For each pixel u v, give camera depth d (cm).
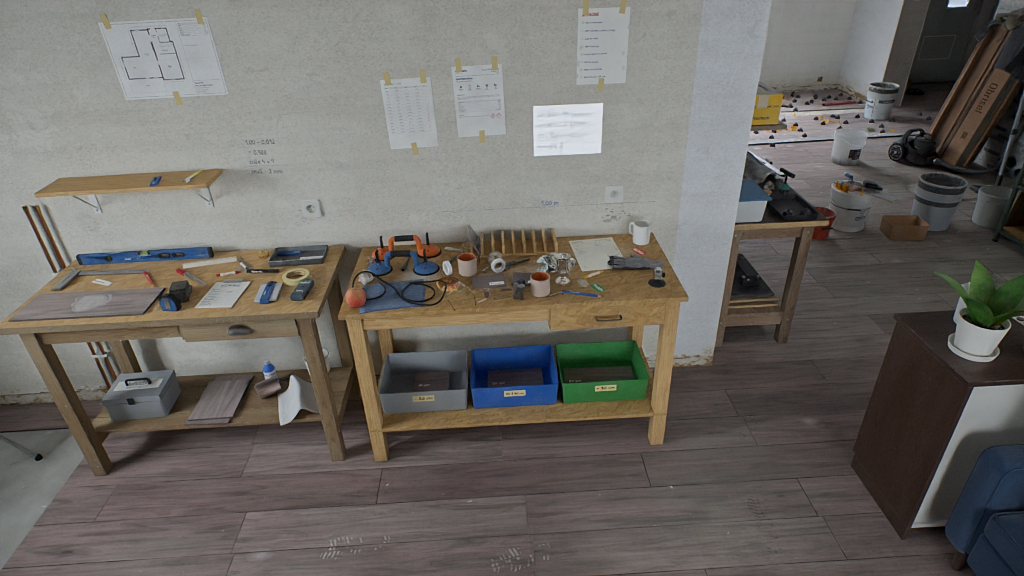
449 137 270.5
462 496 269.8
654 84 263.3
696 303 321.5
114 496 276.0
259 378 310.2
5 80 249.8
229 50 248.1
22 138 261.7
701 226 298.8
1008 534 198.7
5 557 252.5
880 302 391.4
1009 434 219.2
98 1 237.0
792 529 250.4
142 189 255.9
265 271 270.8
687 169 283.6
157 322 241.6
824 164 604.2
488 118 267.0
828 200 529.9
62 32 241.9
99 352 317.4
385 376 297.0
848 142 587.9
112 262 283.3
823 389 322.4
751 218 312.7
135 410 284.1
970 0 817.3
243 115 261.4
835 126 707.5
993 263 429.0
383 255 281.8
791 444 290.1
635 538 249.0
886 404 249.7
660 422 285.3
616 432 300.3
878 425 255.8
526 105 265.1
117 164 269.3
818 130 696.6
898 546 242.4
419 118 265.5
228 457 294.1
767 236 323.0
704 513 258.3
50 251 288.5
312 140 268.2
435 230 292.9
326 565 242.9
